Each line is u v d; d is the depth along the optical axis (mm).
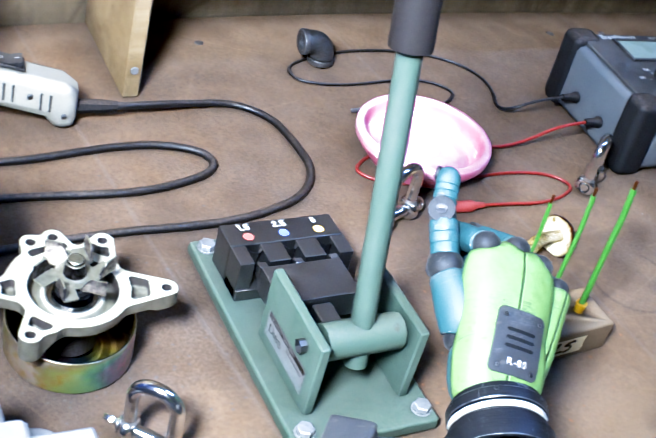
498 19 1303
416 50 636
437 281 674
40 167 902
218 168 953
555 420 801
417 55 638
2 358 733
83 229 854
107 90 1011
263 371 762
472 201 978
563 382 835
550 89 1165
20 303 699
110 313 710
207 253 845
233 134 998
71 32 1077
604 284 942
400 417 755
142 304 726
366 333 728
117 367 730
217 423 732
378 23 1227
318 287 790
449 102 1124
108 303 730
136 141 948
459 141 1047
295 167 979
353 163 1003
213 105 1019
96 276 717
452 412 638
